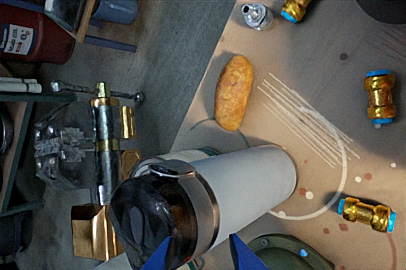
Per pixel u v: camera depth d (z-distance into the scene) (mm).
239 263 164
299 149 412
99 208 1231
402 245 349
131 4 1582
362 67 363
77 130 1214
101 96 1404
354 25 365
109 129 1347
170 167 239
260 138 445
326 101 389
